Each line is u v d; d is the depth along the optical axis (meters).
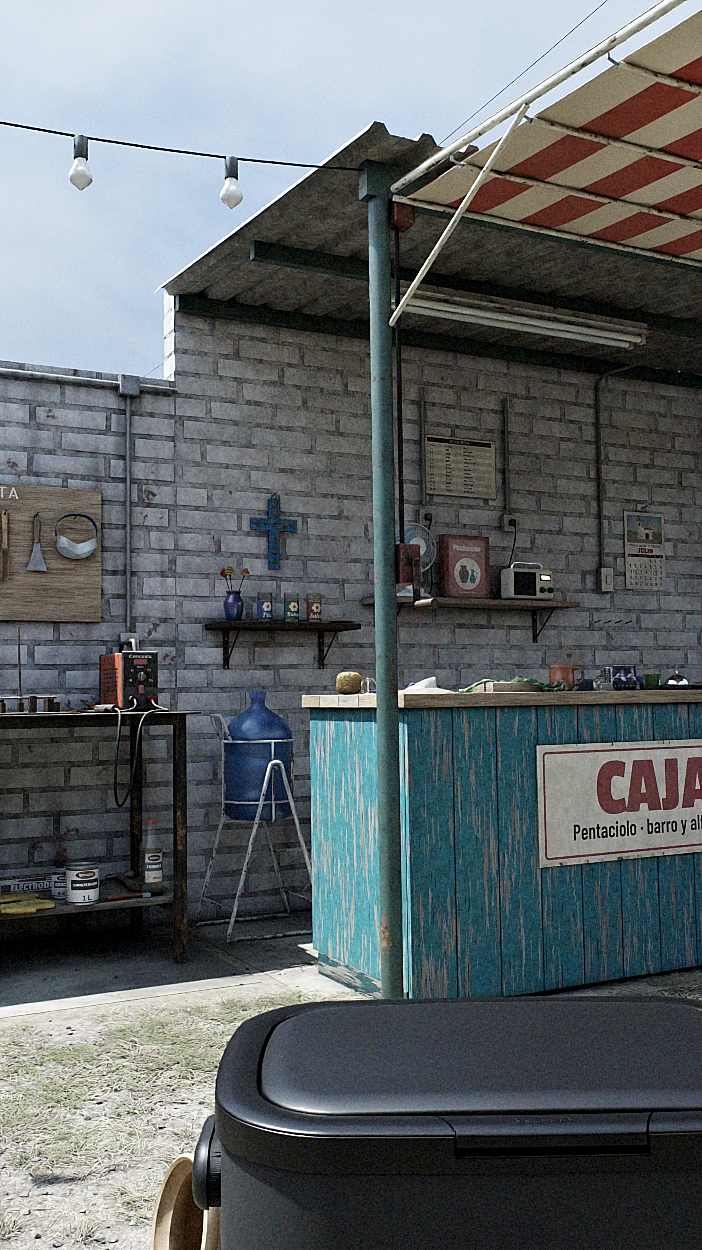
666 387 5.815
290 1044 0.785
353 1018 0.843
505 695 3.279
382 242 3.099
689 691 3.602
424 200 3.126
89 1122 2.377
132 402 4.506
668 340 5.116
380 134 2.961
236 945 4.058
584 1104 0.670
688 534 5.816
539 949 3.295
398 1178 0.640
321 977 3.575
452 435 5.198
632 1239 0.637
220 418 4.676
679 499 5.802
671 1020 0.826
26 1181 2.089
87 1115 2.411
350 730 3.455
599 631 5.508
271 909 4.630
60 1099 2.517
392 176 3.133
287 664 4.741
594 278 4.214
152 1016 3.168
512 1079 0.701
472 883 3.206
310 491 4.843
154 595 4.498
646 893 3.491
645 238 3.377
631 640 5.595
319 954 3.624
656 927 3.500
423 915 3.127
